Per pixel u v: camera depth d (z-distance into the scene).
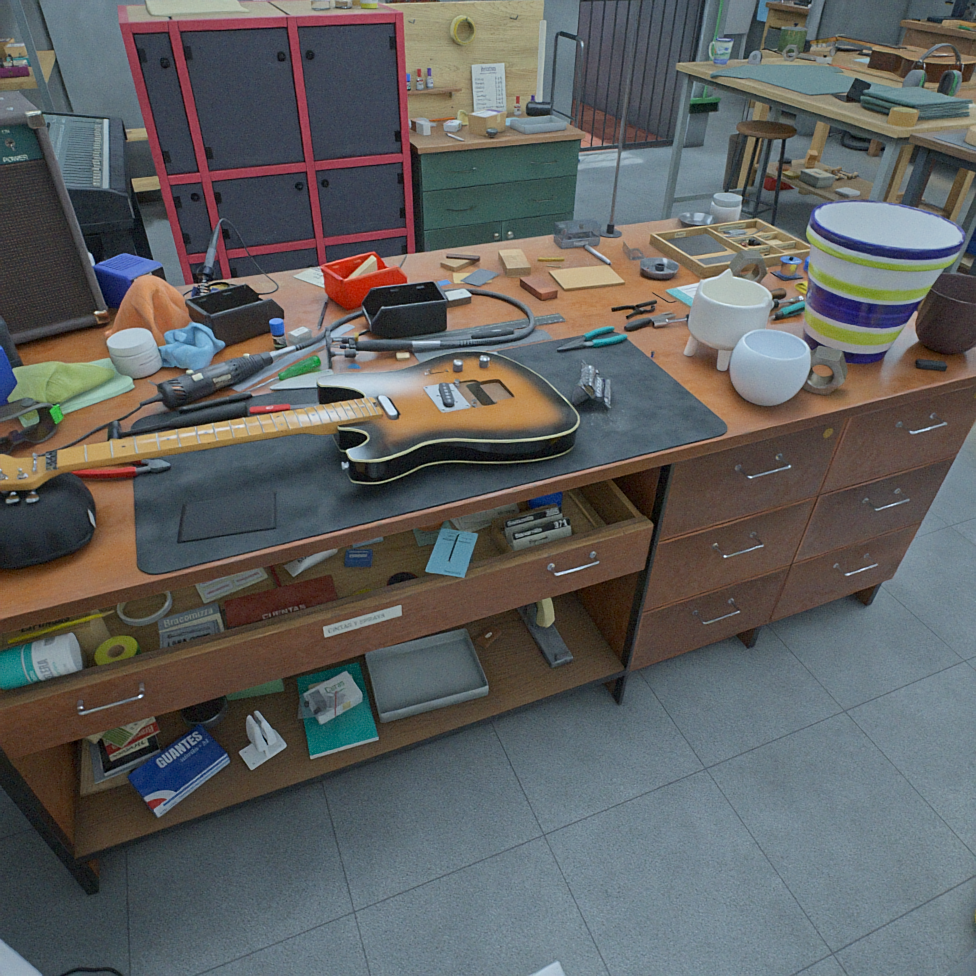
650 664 1.831
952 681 1.804
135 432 1.249
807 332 1.533
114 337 1.401
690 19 5.343
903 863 1.457
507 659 1.669
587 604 1.771
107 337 1.498
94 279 1.512
